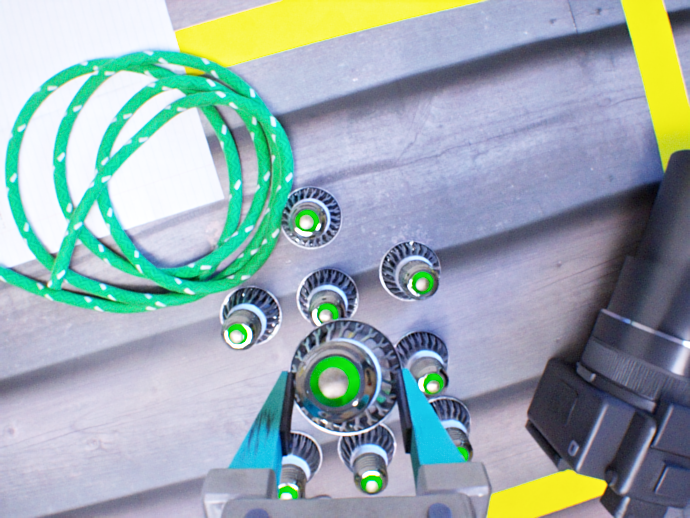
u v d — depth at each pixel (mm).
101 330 392
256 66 371
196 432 406
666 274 325
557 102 384
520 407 416
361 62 374
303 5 366
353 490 419
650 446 303
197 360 398
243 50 369
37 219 378
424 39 374
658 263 331
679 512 438
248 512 117
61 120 360
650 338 322
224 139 367
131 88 368
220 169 380
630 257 360
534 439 393
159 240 385
